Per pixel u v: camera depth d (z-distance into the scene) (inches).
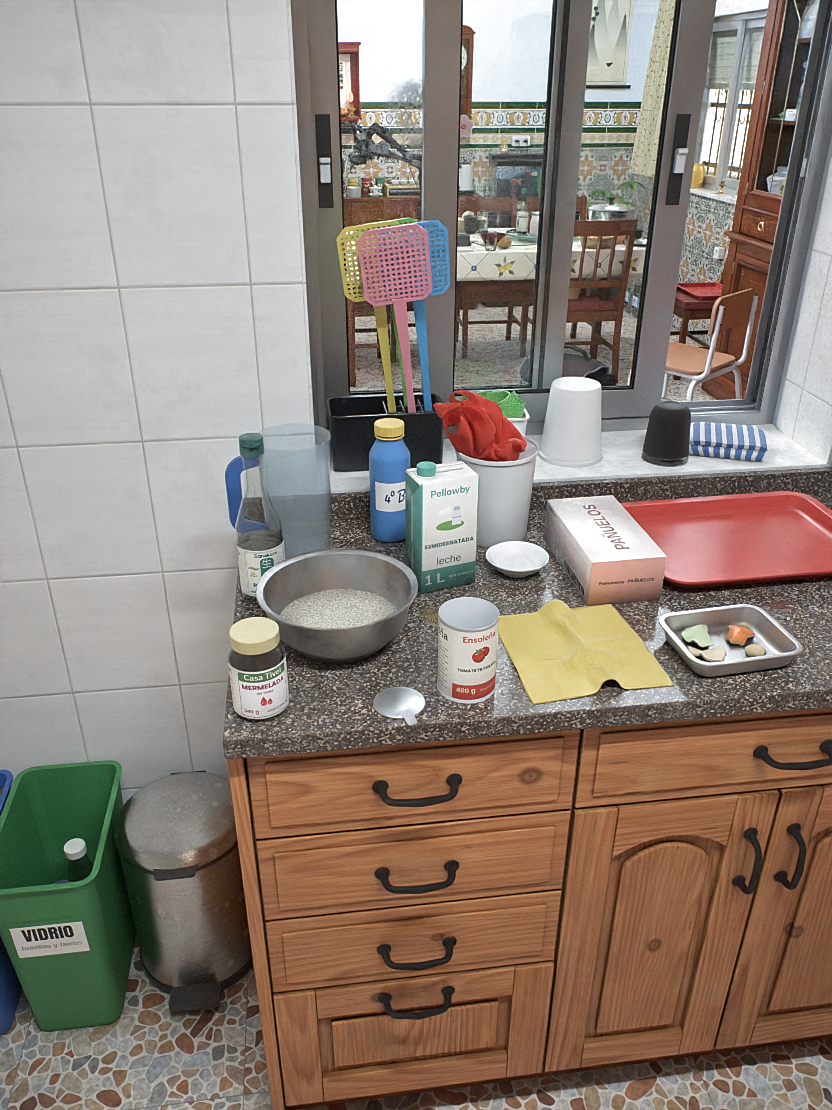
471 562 52.94
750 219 179.16
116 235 51.80
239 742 41.02
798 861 49.39
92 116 48.79
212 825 63.81
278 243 53.20
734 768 47.14
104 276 52.78
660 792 47.48
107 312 53.77
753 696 43.94
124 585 62.63
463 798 45.57
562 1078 62.68
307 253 62.00
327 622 47.37
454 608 43.99
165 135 49.70
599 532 53.30
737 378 164.98
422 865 47.48
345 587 50.80
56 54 47.22
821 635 48.75
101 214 51.17
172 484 59.53
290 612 48.36
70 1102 61.15
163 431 57.73
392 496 56.73
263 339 55.78
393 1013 51.26
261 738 41.10
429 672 45.63
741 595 52.54
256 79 49.00
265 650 40.41
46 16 46.38
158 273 53.10
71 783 68.81
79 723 67.66
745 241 179.11
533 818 47.14
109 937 63.18
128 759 69.88
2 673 64.69
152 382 56.13
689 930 53.28
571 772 45.93
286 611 48.52
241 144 50.42
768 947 54.91
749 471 64.77
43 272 52.23
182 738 69.61
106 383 55.78
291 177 51.58
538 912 50.52
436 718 42.33
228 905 65.53
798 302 68.35
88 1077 62.69
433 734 42.33
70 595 62.44
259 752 41.45
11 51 46.89
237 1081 62.45
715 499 62.01
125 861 62.91
